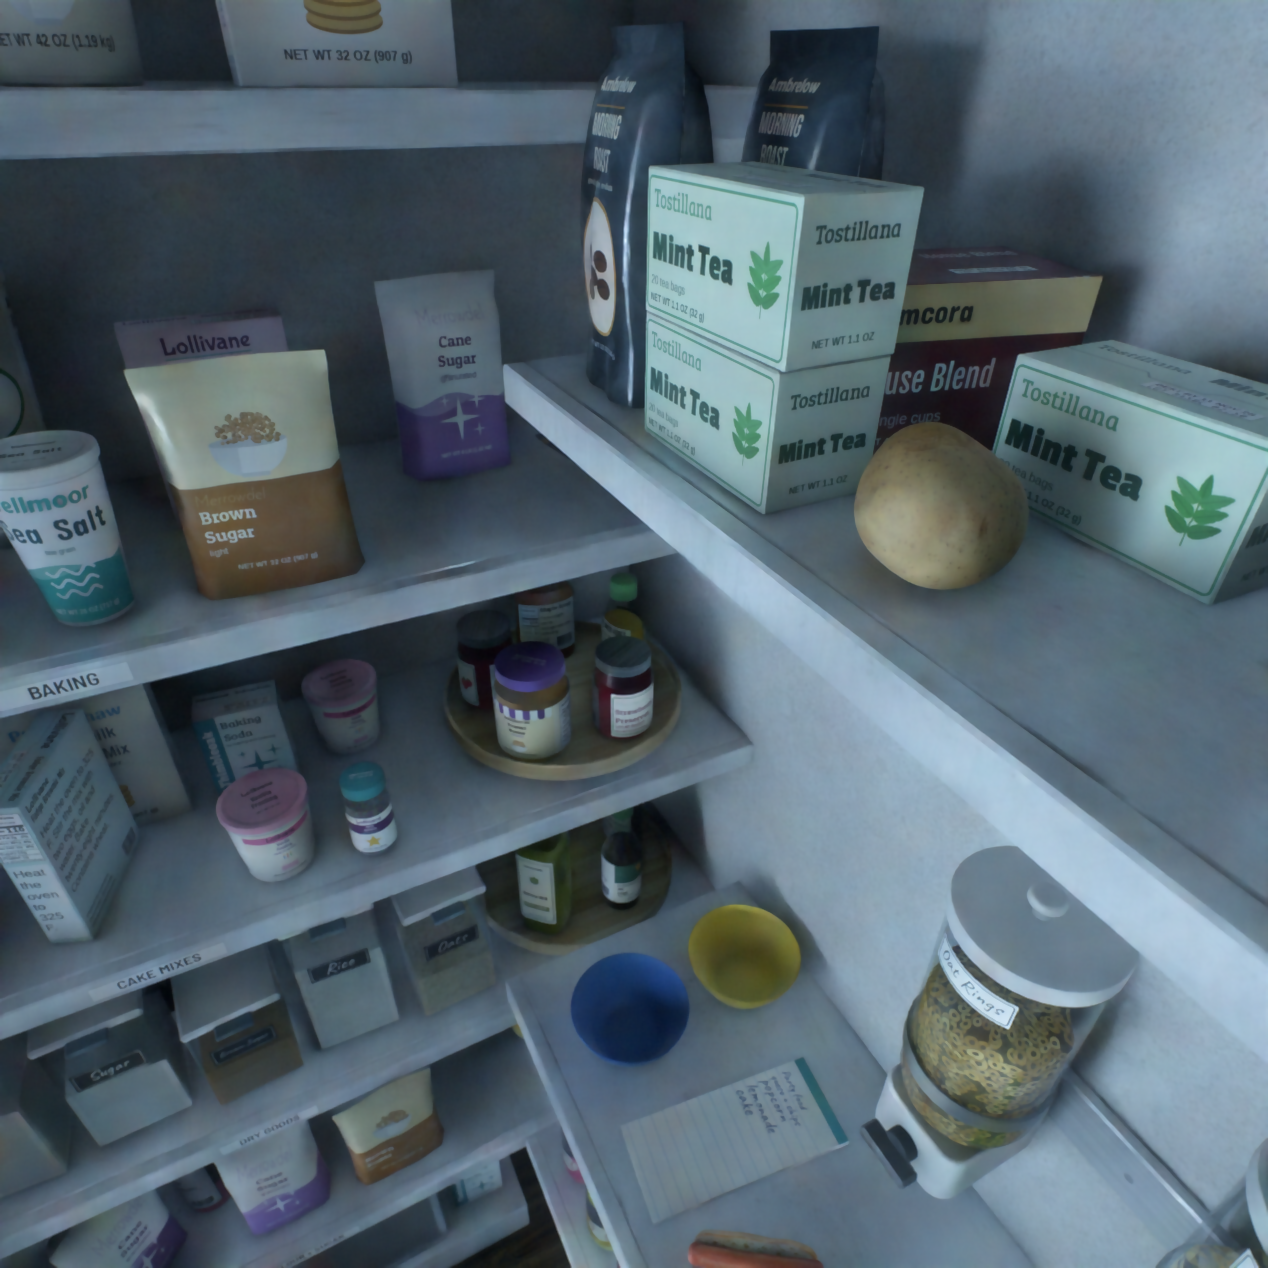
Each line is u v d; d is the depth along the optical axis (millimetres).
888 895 886
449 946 1056
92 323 819
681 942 1122
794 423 415
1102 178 501
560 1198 1240
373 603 713
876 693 340
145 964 798
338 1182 1256
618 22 896
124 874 885
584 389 605
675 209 437
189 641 656
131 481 897
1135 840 254
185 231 815
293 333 905
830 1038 1012
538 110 577
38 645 644
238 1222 1211
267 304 880
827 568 391
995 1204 854
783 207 364
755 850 1140
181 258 825
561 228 979
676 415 493
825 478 444
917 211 383
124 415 871
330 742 1030
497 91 561
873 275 390
